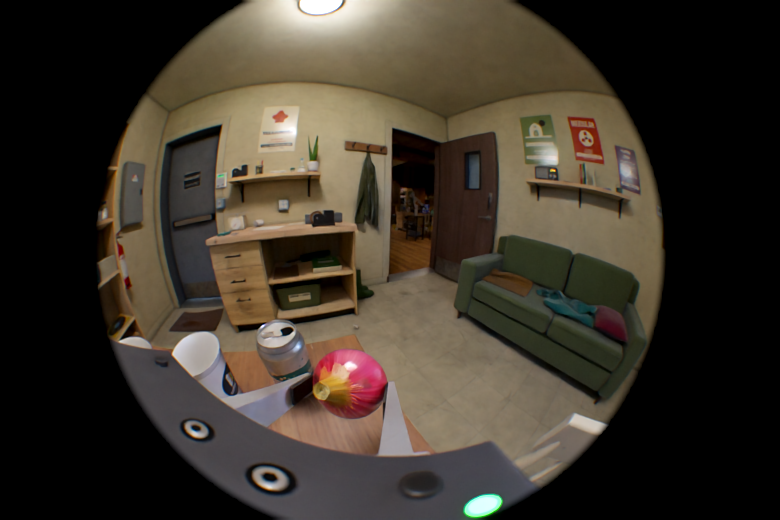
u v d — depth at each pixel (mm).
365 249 2101
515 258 1342
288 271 1420
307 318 1444
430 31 517
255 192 1391
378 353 1145
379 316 1606
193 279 1301
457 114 1918
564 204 993
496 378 795
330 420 158
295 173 1336
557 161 939
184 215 1105
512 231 1620
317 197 1701
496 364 913
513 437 341
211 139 1041
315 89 1299
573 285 794
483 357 1009
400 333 1367
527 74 588
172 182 887
